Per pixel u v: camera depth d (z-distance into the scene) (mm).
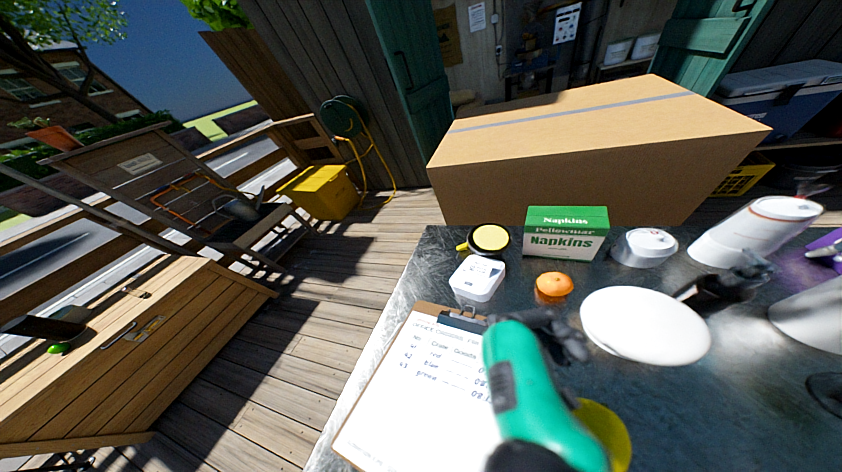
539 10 2833
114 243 1453
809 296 294
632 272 444
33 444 900
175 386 1283
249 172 2138
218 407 1238
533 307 438
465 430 324
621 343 308
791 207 323
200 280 1354
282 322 1578
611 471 117
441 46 3566
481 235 472
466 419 333
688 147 658
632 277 436
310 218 2648
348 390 405
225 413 1205
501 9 3085
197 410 1253
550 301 439
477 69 3719
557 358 239
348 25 1468
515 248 559
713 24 903
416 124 1430
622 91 1028
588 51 3025
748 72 1153
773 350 314
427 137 1567
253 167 2166
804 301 298
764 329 333
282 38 1619
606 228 390
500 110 1244
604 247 501
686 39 1029
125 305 1210
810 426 259
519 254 542
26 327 986
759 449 256
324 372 1244
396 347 439
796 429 260
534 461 116
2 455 846
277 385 1252
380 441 337
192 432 1172
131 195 1448
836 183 1370
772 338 323
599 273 458
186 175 1632
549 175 827
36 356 1065
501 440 142
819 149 1450
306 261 2042
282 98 2446
